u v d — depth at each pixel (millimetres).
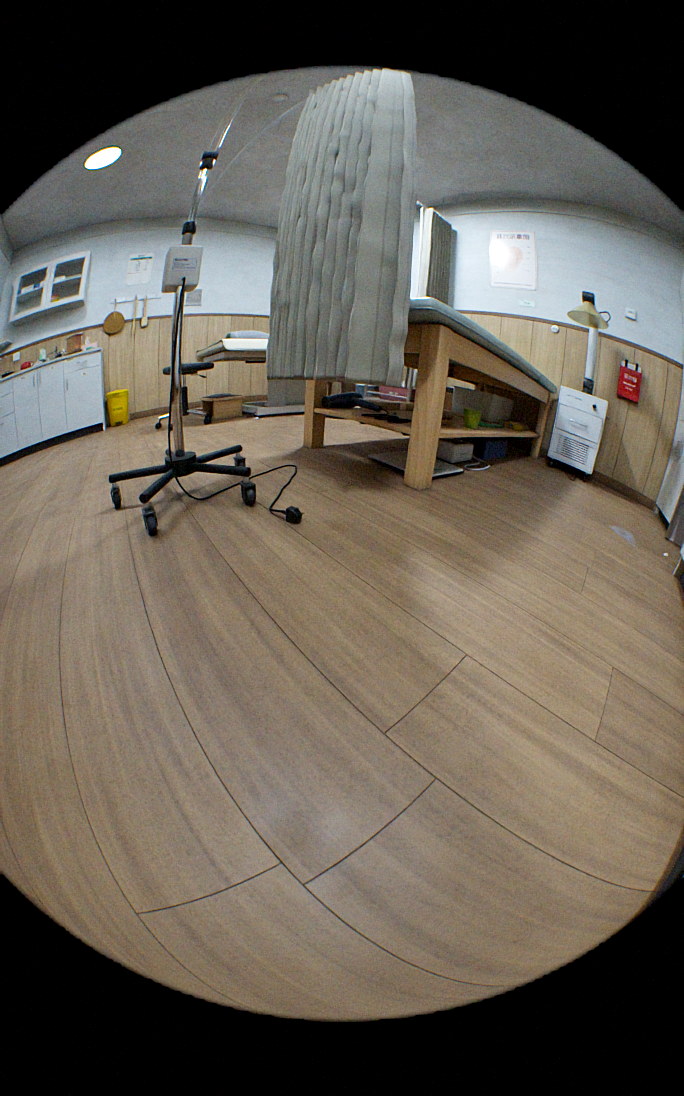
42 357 1363
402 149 253
